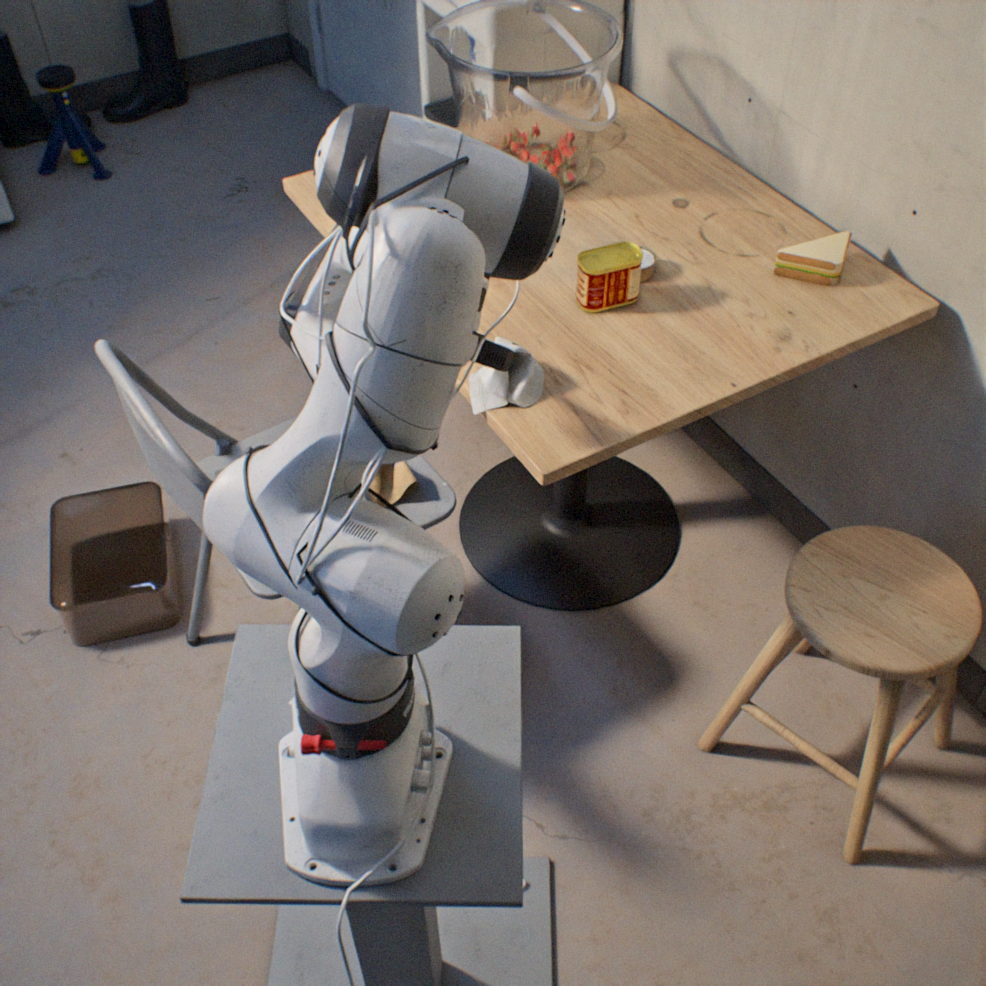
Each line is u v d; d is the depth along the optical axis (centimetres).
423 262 85.3
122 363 173.1
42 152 360.0
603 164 205.8
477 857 111.6
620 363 165.6
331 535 89.7
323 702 104.5
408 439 89.3
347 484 95.8
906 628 166.7
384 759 108.6
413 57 316.8
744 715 208.1
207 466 192.4
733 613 224.8
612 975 175.4
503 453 258.4
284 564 92.1
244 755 120.2
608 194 198.5
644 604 226.8
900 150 173.8
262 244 320.7
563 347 168.5
